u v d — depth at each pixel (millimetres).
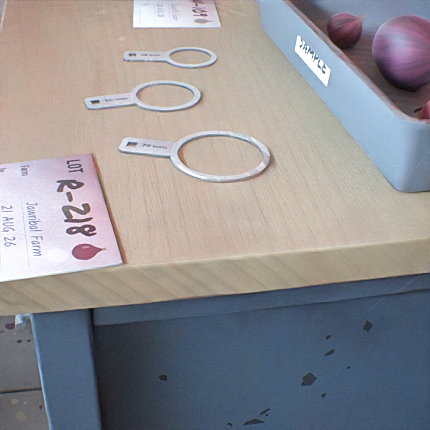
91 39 807
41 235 489
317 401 710
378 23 885
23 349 1605
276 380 678
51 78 713
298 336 650
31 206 518
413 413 758
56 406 575
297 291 565
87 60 754
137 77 721
